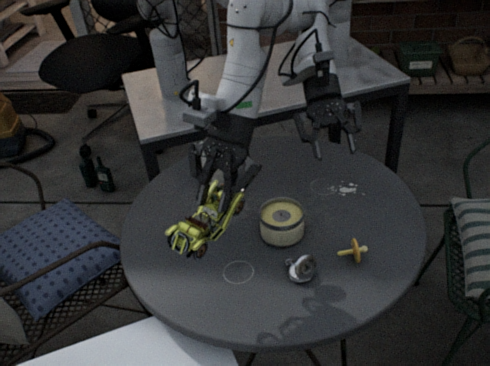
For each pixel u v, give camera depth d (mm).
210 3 2862
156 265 947
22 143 2642
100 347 890
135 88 1547
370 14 2744
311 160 1194
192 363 850
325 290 868
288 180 1136
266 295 869
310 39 974
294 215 959
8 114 2549
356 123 949
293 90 1457
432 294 1697
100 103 2795
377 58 1598
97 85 2182
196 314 846
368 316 817
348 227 994
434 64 2452
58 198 2299
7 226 2161
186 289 893
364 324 811
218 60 1679
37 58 3745
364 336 1582
